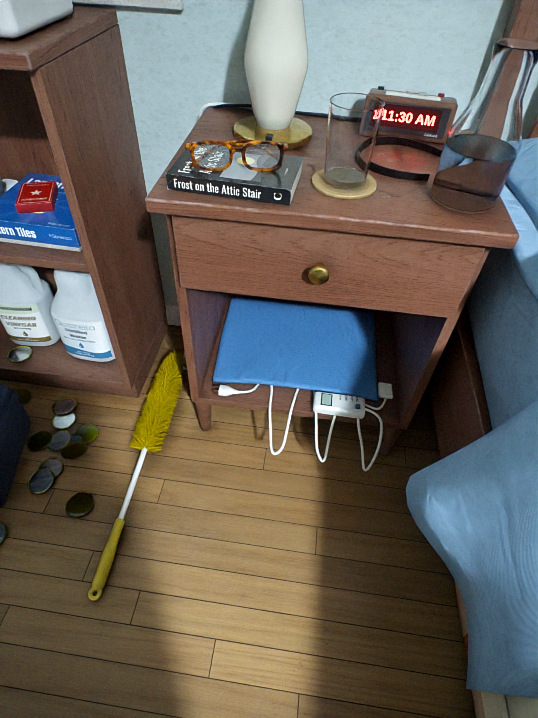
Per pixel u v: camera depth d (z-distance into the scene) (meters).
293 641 0.790
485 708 0.472
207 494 0.975
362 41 0.787
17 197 0.866
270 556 0.889
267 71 0.663
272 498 0.974
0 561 0.865
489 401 0.665
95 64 0.742
